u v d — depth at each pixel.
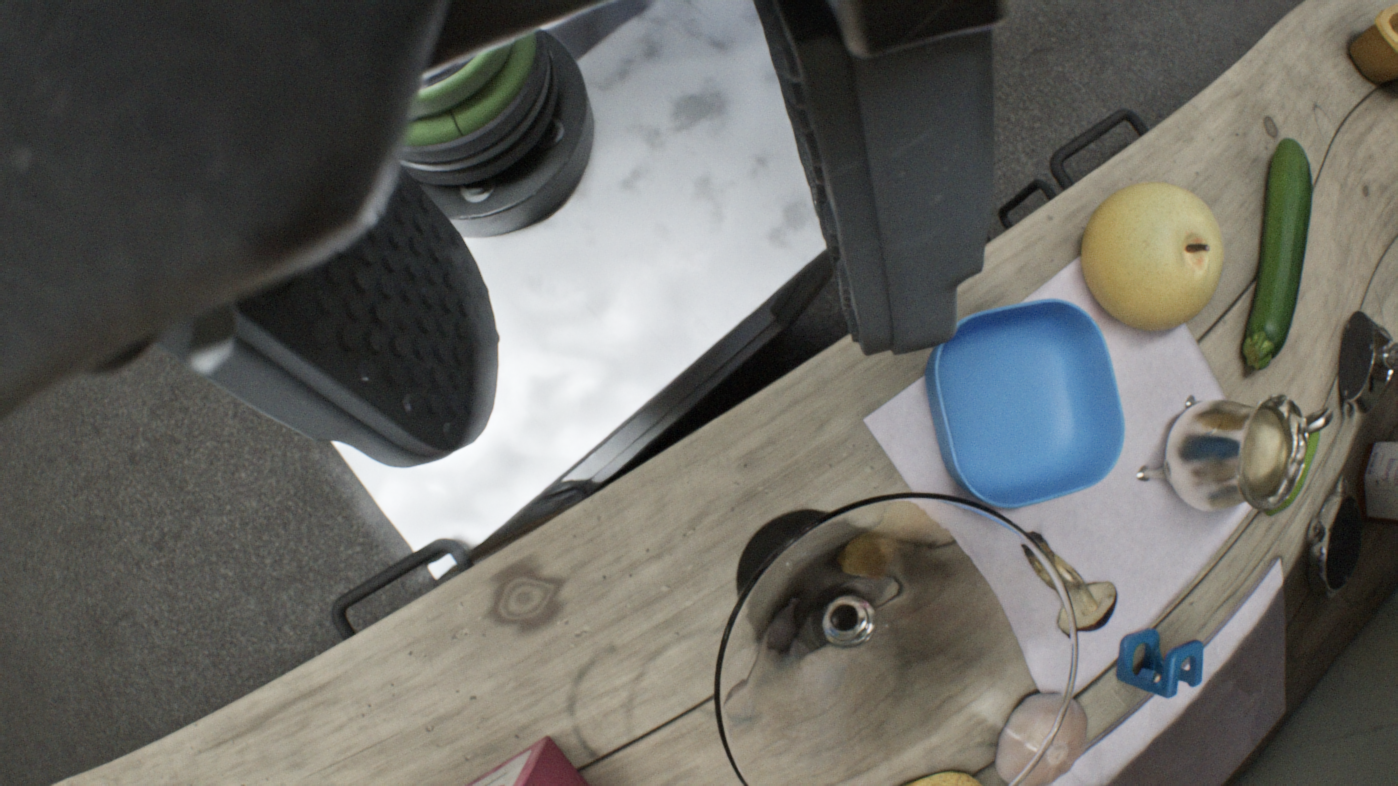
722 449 0.366
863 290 0.063
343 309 0.075
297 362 0.067
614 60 0.552
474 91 0.390
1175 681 0.275
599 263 0.526
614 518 0.364
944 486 0.356
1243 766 0.301
